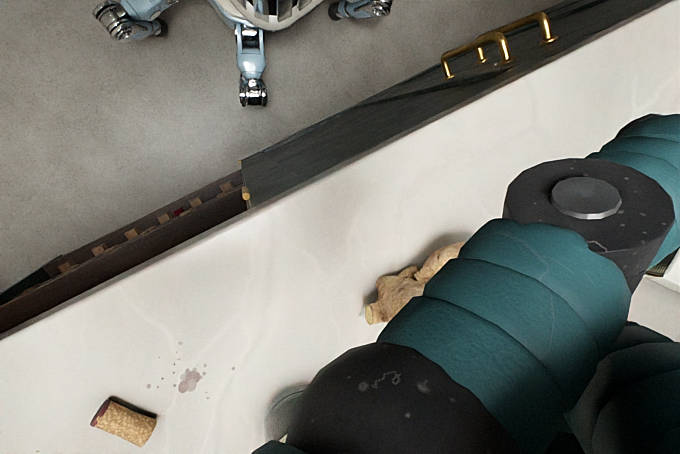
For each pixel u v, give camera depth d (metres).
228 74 1.100
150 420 0.316
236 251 0.306
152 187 1.133
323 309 0.337
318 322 0.340
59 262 1.019
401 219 0.332
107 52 1.021
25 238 1.093
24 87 1.000
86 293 0.304
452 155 0.327
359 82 1.188
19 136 1.026
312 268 0.325
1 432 0.302
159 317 0.306
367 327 0.352
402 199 0.327
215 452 0.351
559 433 0.053
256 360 0.336
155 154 1.111
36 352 0.292
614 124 0.355
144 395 0.321
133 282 0.295
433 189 0.331
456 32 1.215
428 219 0.338
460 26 1.213
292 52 1.122
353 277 0.336
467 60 0.869
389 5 0.916
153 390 0.321
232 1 0.796
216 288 0.311
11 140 1.024
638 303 0.424
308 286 0.328
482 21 1.225
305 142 0.791
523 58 0.450
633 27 0.334
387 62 1.191
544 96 0.332
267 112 1.150
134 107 1.068
